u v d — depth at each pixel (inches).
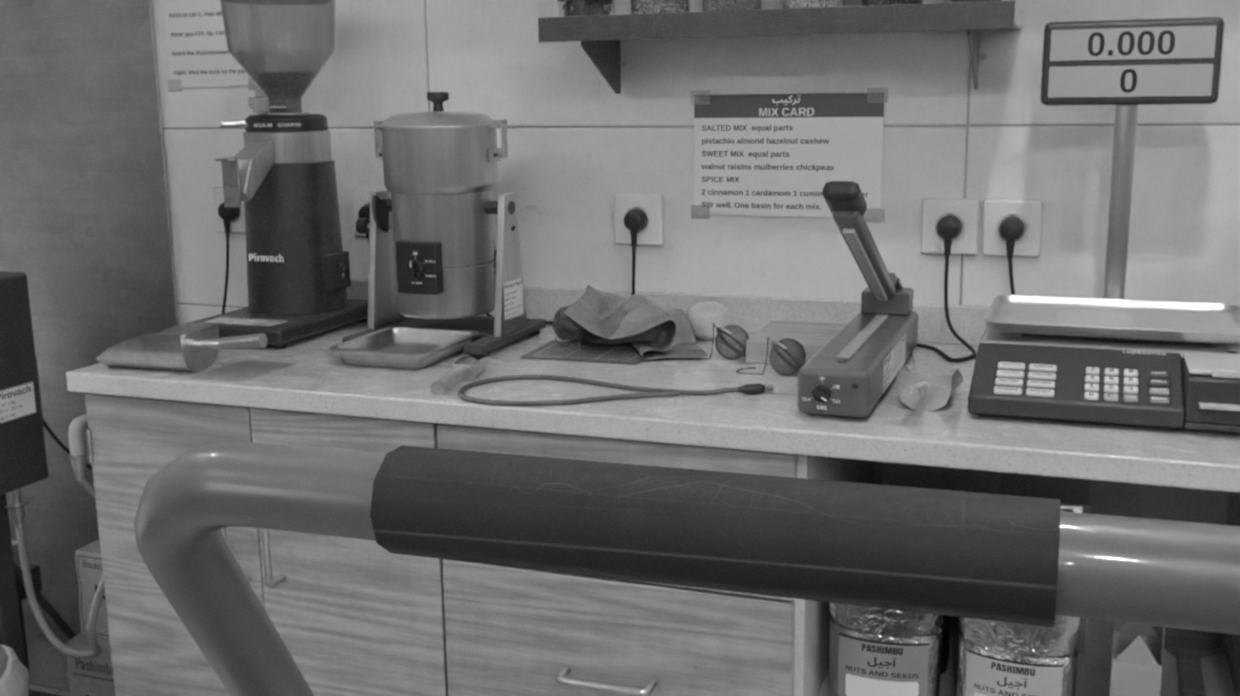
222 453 14.73
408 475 13.79
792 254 79.37
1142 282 72.56
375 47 86.68
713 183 80.12
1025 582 11.68
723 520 12.61
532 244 85.45
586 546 13.07
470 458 13.86
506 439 63.89
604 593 63.65
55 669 108.94
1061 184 73.05
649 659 63.49
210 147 92.96
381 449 66.62
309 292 81.73
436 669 68.15
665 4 72.75
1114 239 67.73
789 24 69.16
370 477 14.01
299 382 68.60
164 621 74.26
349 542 68.51
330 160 82.68
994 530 11.87
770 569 12.50
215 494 14.56
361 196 88.78
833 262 78.57
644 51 80.15
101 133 95.65
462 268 75.83
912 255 76.80
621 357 73.38
